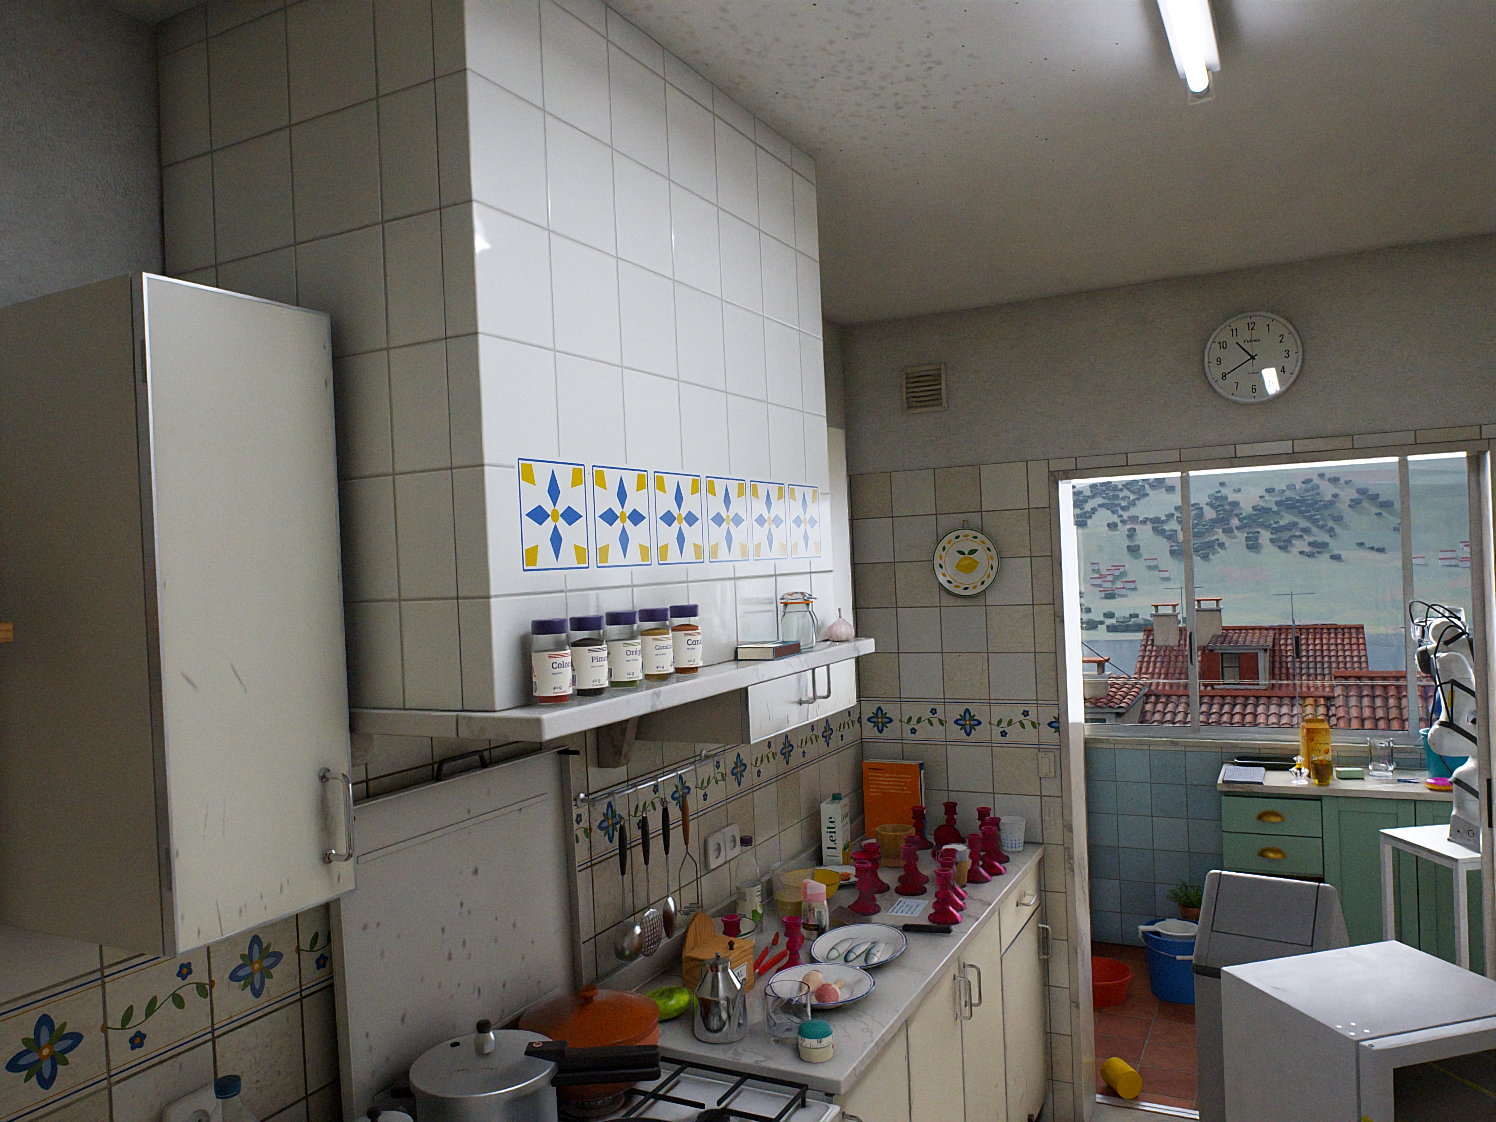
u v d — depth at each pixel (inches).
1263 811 168.61
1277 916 119.93
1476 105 77.84
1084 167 87.73
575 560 54.43
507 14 51.22
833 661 75.57
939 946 101.23
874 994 90.84
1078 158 85.62
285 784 48.46
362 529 52.22
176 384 44.45
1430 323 114.94
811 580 80.01
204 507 45.39
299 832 49.03
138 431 43.62
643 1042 75.33
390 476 51.31
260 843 47.19
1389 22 64.58
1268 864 168.55
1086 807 195.80
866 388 144.08
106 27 56.20
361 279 51.83
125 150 56.95
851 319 140.87
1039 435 133.98
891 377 142.46
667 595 62.10
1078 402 131.75
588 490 55.63
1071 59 68.01
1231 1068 96.38
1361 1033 83.09
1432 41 67.31
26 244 52.29
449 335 49.44
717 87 69.90
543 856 83.34
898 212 97.37
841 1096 78.01
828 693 99.30
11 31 51.93
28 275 52.33
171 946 43.57
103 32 56.05
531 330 52.01
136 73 57.62
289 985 63.80
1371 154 87.27
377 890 68.60
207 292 45.86
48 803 47.04
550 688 49.46
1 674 48.42
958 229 103.33
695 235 66.51
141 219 57.64
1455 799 142.45
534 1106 65.68
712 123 68.99
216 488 45.93
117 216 56.45
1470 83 73.92
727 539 68.69
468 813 76.31
